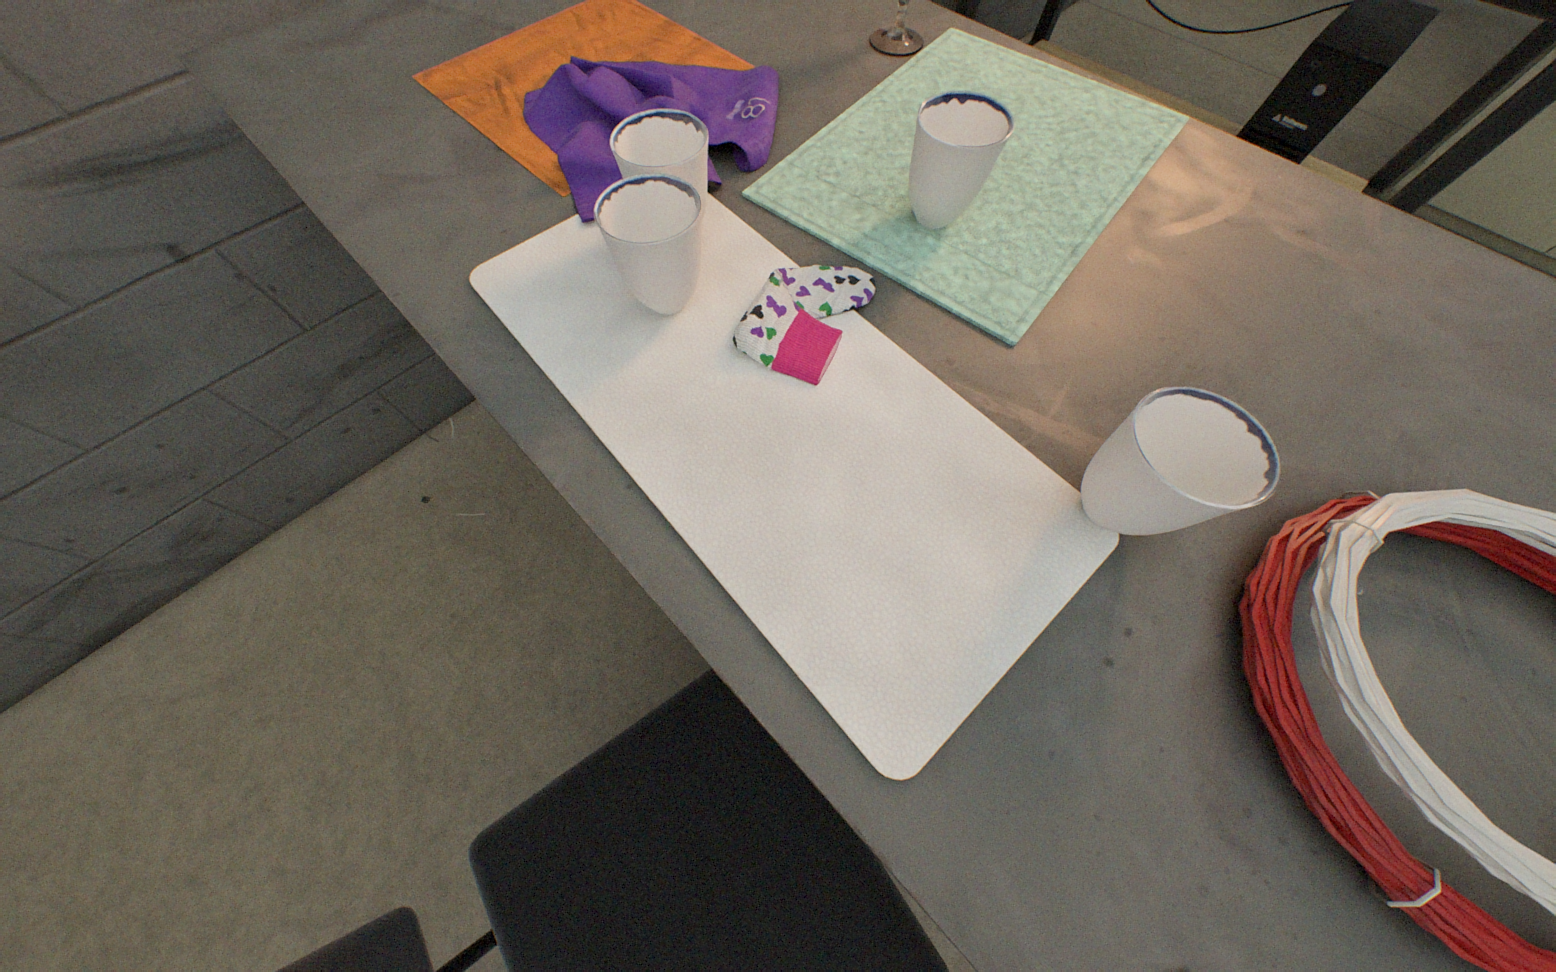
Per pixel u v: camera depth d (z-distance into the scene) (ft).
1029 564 1.162
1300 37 7.530
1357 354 1.441
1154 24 7.690
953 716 1.025
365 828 3.288
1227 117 6.661
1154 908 0.903
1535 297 1.535
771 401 1.355
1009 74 2.034
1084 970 0.867
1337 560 1.012
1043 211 1.681
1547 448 1.309
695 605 1.134
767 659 1.084
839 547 1.179
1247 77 7.069
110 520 3.295
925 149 1.404
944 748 1.012
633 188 1.306
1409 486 1.262
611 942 1.850
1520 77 4.819
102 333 2.718
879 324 1.488
